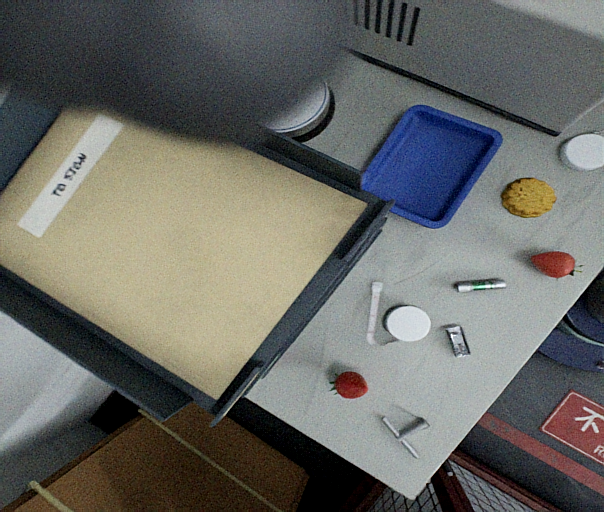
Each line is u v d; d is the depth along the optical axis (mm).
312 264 318
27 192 370
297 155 310
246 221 331
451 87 464
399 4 379
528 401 1099
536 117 437
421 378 458
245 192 334
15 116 342
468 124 458
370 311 474
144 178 351
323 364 477
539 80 381
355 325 476
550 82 376
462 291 451
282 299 320
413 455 443
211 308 328
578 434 1070
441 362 456
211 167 342
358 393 422
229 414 1231
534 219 456
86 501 772
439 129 480
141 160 353
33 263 360
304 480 1129
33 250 362
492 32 354
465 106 482
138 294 340
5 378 678
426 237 474
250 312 323
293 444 1190
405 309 456
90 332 346
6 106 330
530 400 1099
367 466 457
